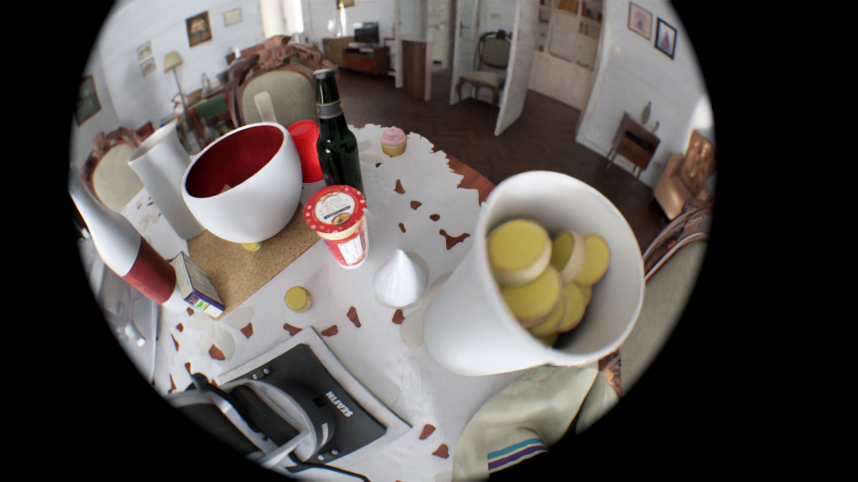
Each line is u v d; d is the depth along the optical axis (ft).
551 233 0.481
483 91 9.024
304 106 2.192
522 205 0.452
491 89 6.677
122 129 1.529
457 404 0.409
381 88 10.613
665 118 2.825
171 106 7.878
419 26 9.436
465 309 0.353
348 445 0.238
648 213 3.281
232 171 1.089
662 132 3.113
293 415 0.226
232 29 8.838
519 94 6.799
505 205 0.425
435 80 11.720
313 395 0.372
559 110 9.032
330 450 0.203
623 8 2.482
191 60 7.749
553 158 5.694
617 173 4.923
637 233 2.950
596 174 4.972
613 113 4.830
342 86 11.285
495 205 0.388
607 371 0.958
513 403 0.304
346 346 0.627
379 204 1.222
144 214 1.025
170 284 0.523
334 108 0.803
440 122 7.458
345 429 0.296
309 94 2.136
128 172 1.707
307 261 0.932
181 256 0.605
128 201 1.671
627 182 4.505
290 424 0.193
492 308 0.227
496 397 0.368
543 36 9.171
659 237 0.603
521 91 6.864
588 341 0.171
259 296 0.756
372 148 1.670
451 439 0.277
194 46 7.460
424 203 1.218
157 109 7.090
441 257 0.945
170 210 0.780
